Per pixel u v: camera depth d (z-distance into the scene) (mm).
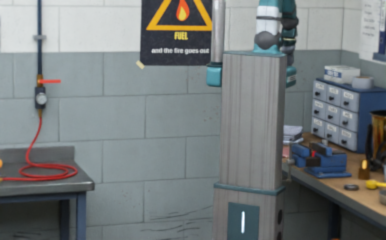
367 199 3684
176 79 4795
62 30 4563
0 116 4541
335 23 5028
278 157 3726
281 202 3770
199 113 4868
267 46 3794
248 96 3698
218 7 3754
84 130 4687
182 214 4939
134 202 4840
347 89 4792
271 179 3712
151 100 4772
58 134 4650
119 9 4635
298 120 5060
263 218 3735
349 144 4553
